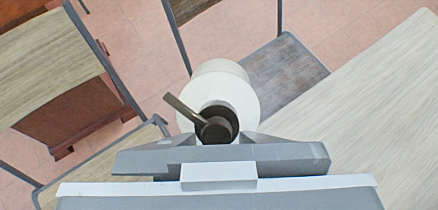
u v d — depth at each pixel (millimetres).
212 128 154
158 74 1392
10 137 1242
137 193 78
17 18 573
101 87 1014
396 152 472
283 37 930
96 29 1511
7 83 519
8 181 1154
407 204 434
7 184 1148
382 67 546
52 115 972
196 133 176
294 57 897
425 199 436
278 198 75
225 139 155
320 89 524
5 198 1121
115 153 759
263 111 816
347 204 73
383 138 483
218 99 187
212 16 1552
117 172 83
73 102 986
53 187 716
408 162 464
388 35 582
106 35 1493
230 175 76
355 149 475
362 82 531
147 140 776
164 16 1550
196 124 158
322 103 511
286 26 1527
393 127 492
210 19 1543
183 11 669
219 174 77
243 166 79
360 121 497
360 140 482
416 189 444
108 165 745
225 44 1472
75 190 78
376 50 564
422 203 434
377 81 532
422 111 506
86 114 1097
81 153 1217
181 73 1395
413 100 516
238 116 192
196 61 1426
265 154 82
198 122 158
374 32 1520
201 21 1537
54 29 509
